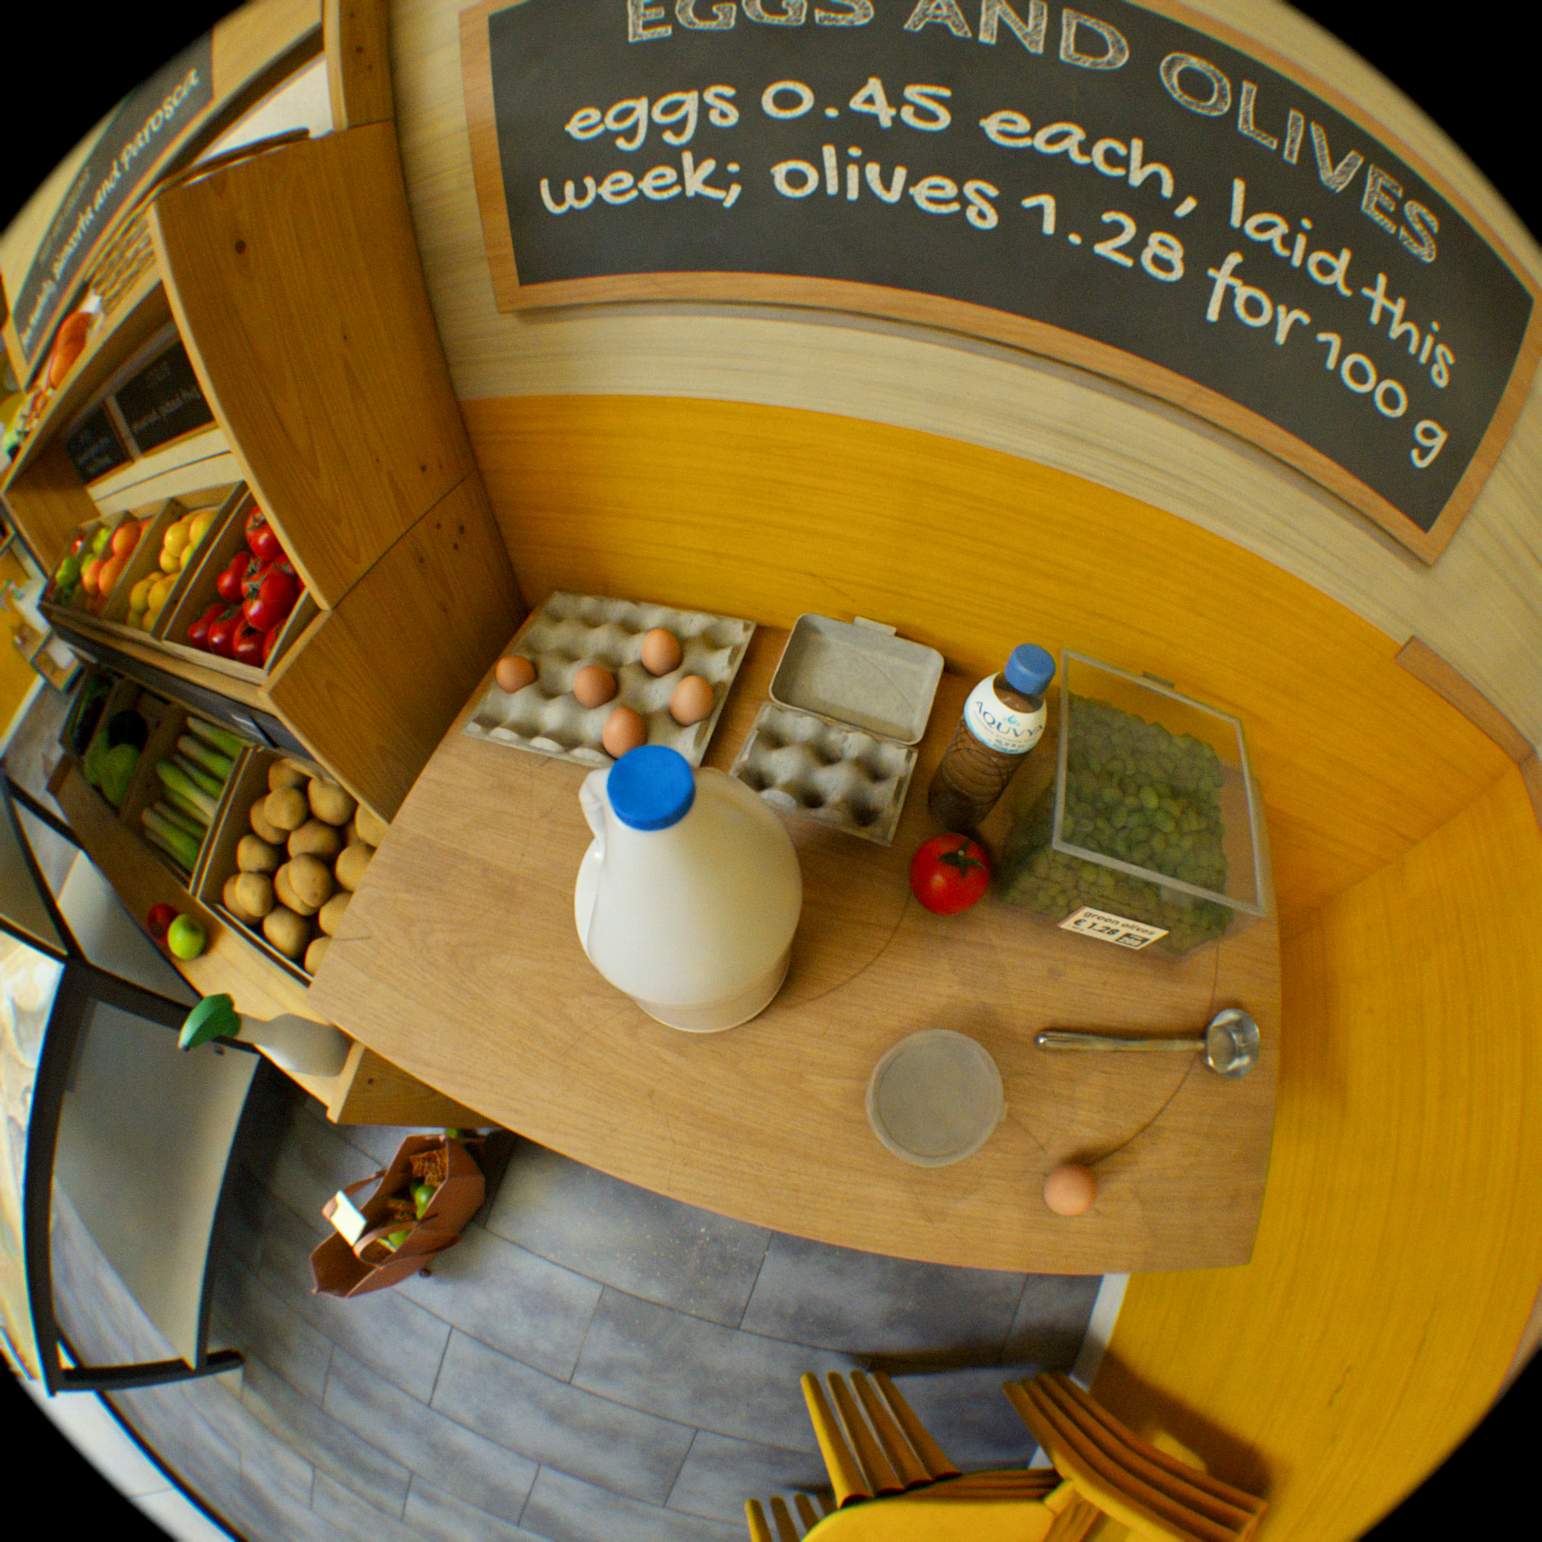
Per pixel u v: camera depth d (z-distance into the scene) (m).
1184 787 0.451
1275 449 0.271
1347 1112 0.496
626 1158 0.382
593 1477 0.623
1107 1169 0.367
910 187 0.226
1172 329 0.242
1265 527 0.344
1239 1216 0.322
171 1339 0.396
